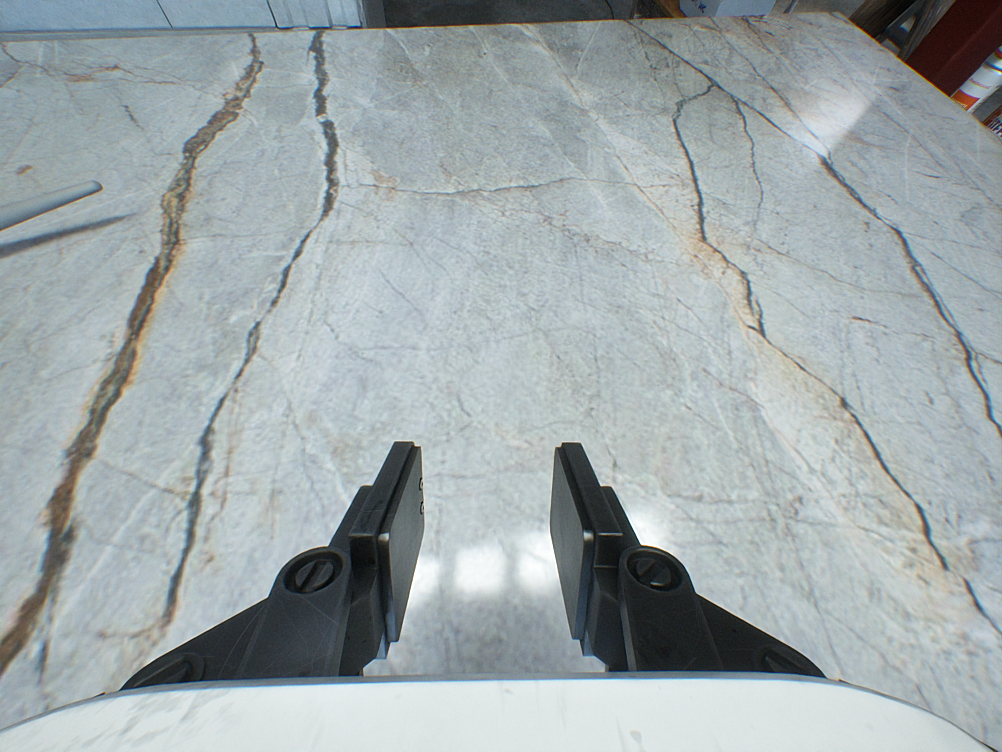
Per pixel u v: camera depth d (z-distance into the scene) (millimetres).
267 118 388
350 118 397
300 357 268
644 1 1491
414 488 102
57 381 250
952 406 282
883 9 1012
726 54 508
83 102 383
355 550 75
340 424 248
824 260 343
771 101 461
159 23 466
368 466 237
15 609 194
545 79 453
